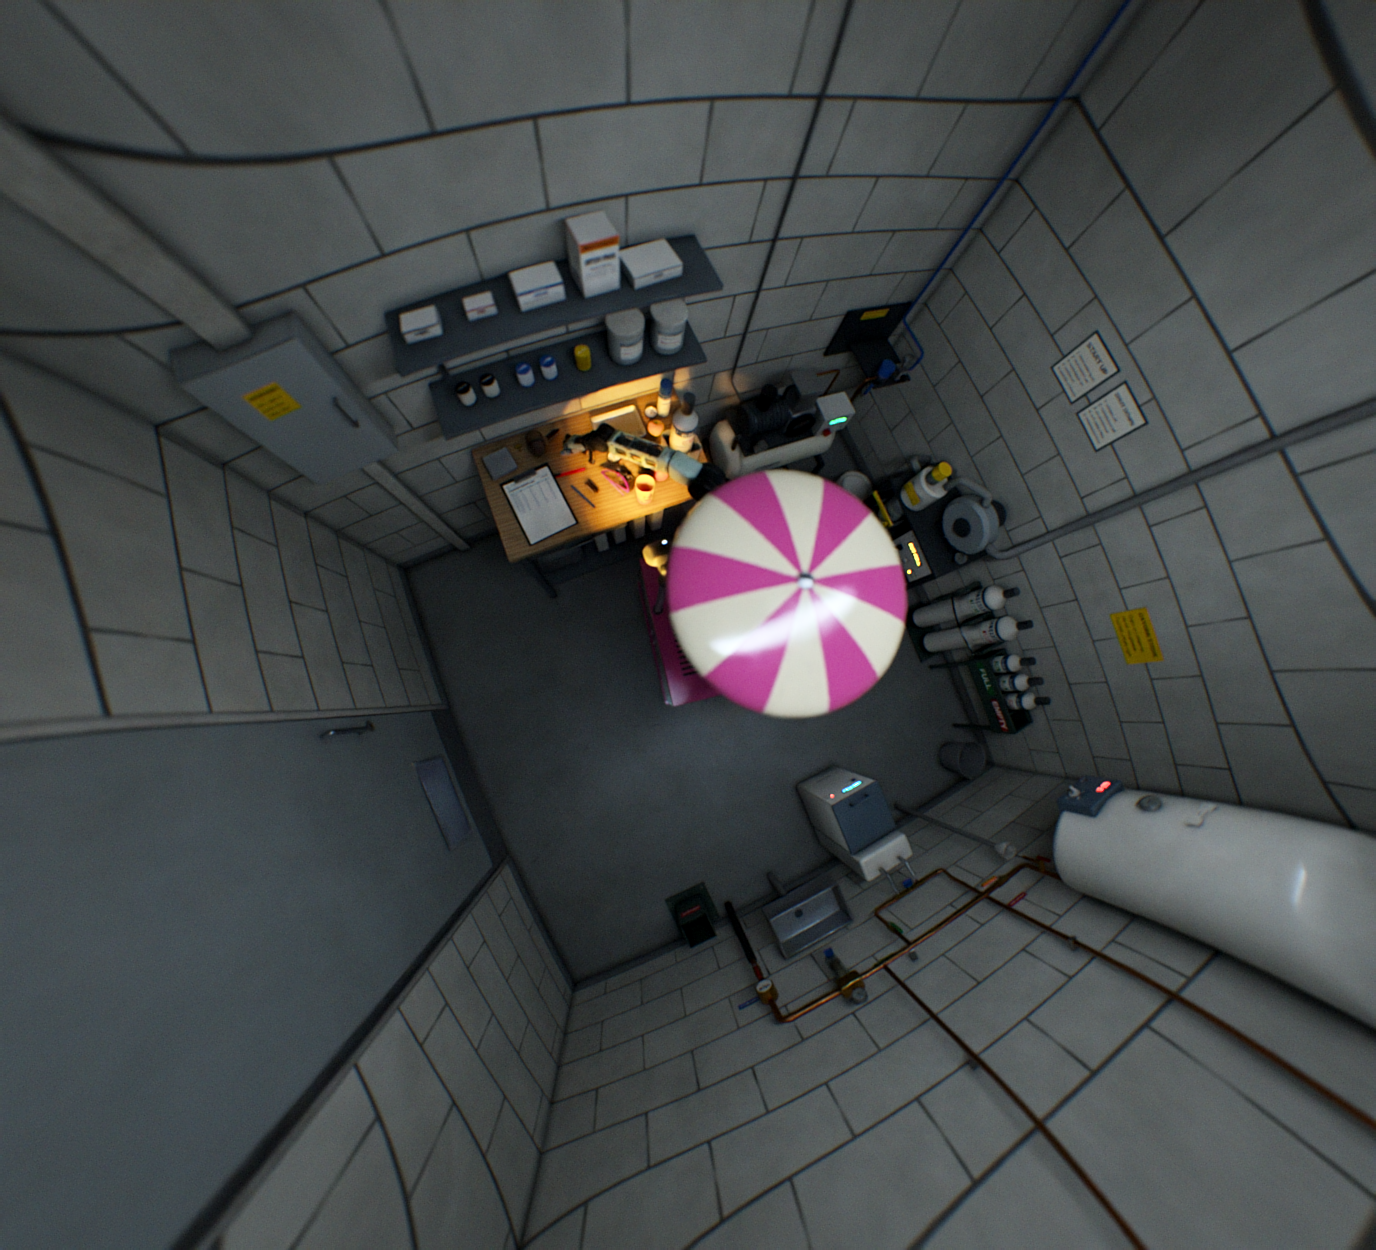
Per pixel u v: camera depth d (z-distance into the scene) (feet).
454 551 8.289
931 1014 3.914
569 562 7.710
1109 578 5.433
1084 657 6.237
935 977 4.628
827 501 3.182
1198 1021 2.804
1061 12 2.928
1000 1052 3.279
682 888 8.045
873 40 2.608
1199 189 3.145
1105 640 5.790
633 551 8.047
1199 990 2.963
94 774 1.961
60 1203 1.634
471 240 3.083
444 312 3.393
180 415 3.053
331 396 3.476
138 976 1.845
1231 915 2.716
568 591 8.535
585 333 4.682
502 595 8.322
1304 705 3.618
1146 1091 2.589
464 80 2.083
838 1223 2.566
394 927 3.907
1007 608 7.458
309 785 3.676
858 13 2.449
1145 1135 2.438
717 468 4.731
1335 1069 2.506
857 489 9.070
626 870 7.940
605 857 7.918
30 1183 1.603
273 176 2.106
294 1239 2.046
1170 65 3.121
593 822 7.982
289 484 4.571
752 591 2.933
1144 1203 2.264
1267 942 2.566
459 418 4.336
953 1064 3.390
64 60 1.756
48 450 2.320
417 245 2.901
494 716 7.980
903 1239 2.406
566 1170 3.571
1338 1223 2.174
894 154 3.593
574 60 2.189
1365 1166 2.273
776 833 8.477
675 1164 3.353
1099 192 3.673
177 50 1.764
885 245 4.900
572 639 8.416
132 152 1.922
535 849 7.740
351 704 4.914
